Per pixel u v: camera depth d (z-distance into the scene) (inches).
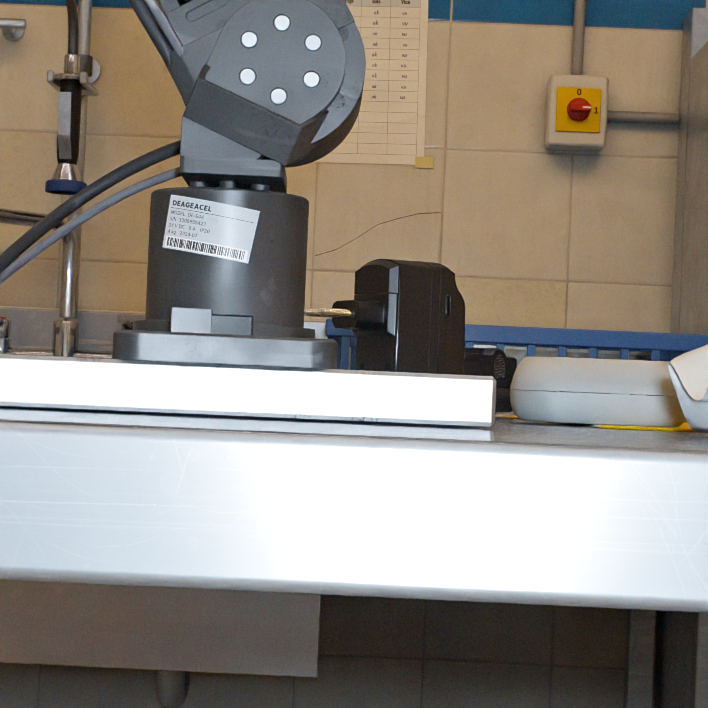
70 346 108.98
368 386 24.07
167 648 85.33
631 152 112.11
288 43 26.18
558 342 86.42
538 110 112.29
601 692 111.46
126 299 112.59
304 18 26.19
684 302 106.68
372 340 36.91
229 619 85.30
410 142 112.35
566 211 112.12
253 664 85.23
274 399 23.97
